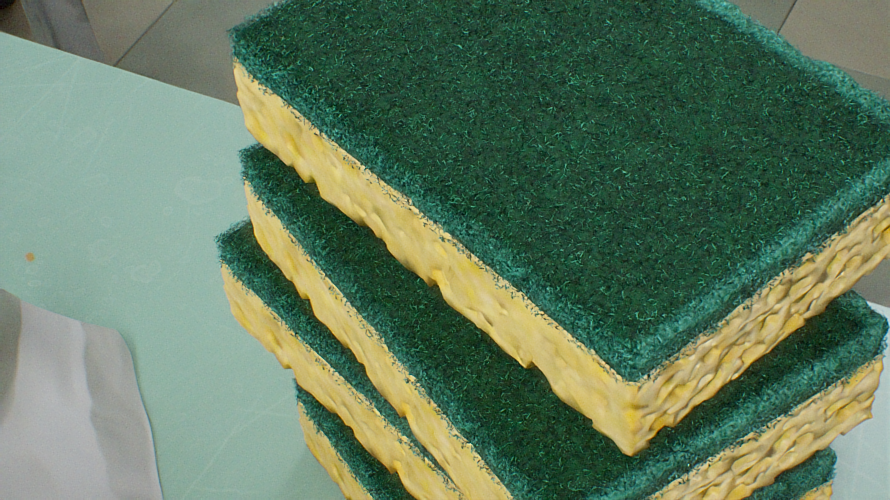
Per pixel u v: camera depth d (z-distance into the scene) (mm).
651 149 345
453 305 359
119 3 1843
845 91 353
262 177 392
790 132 346
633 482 329
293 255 397
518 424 339
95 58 1255
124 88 610
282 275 414
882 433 488
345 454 460
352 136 356
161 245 555
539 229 331
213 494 486
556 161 344
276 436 499
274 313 417
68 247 557
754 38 366
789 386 342
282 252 403
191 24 1812
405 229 358
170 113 599
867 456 483
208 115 597
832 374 349
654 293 318
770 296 333
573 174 341
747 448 347
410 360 354
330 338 400
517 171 343
